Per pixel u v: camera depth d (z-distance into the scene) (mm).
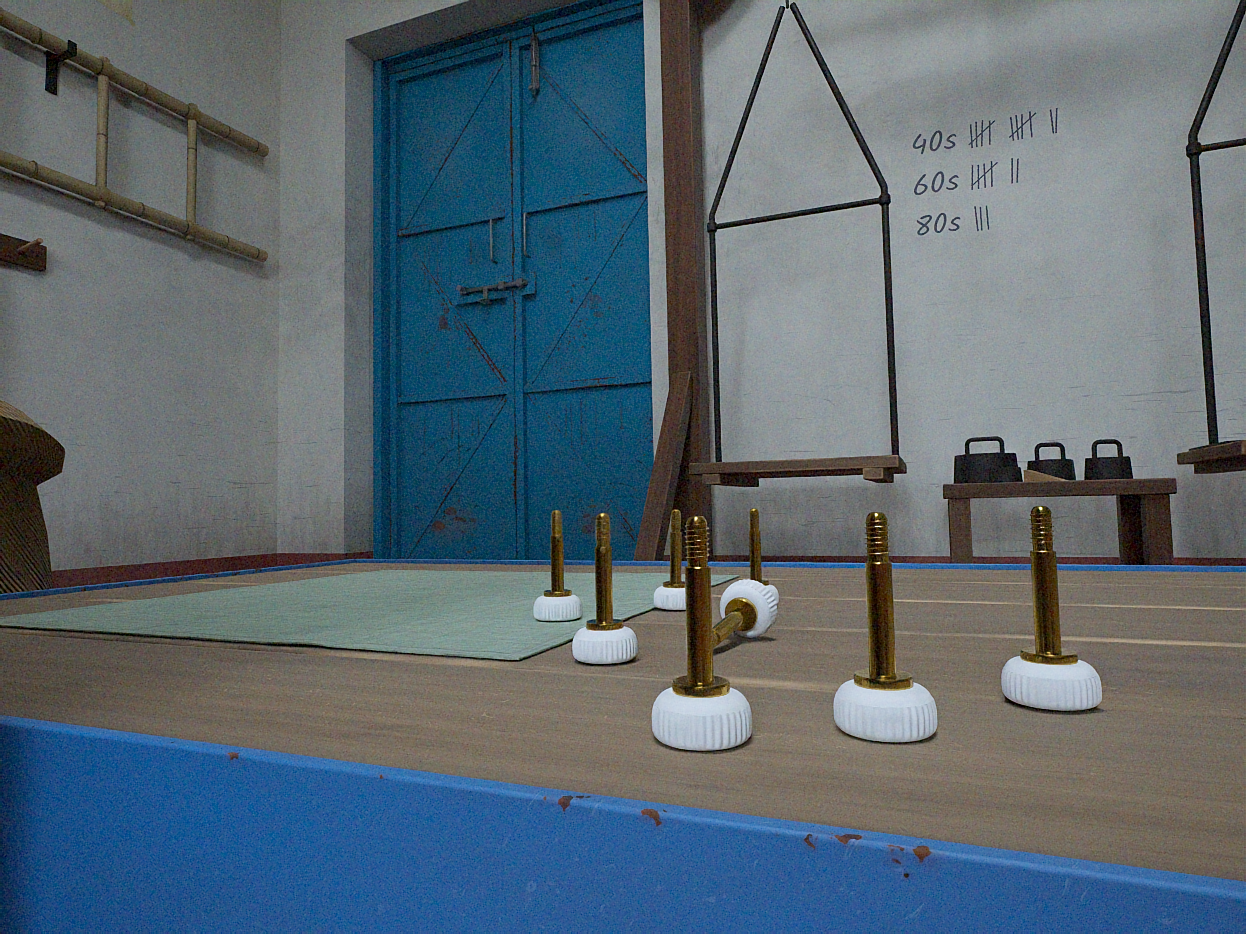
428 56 3016
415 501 2969
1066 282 1963
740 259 2291
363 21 2892
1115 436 1905
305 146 2971
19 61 2161
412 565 799
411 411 2998
